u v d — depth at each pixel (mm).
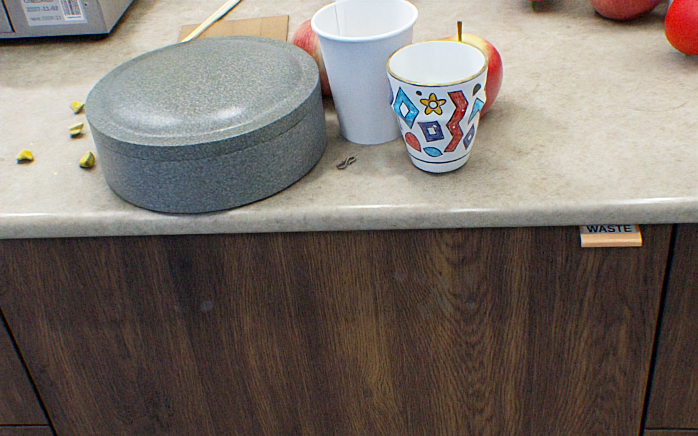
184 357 809
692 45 779
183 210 675
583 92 781
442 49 687
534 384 790
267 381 819
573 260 700
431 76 701
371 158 722
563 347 759
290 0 1034
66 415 875
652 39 855
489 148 717
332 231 703
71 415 874
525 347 763
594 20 905
